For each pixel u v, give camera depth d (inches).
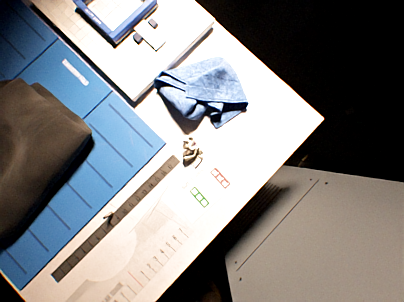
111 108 14.33
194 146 13.34
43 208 13.65
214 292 44.95
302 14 51.47
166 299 44.81
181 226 13.71
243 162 14.14
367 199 13.54
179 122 14.42
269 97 14.60
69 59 14.69
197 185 13.94
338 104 49.16
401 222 10.64
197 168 14.10
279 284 13.93
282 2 51.80
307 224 16.38
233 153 14.20
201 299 44.80
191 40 14.12
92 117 14.26
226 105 14.37
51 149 11.82
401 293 8.43
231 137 14.31
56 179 12.96
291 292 12.68
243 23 51.26
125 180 13.83
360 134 48.42
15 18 15.01
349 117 48.84
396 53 50.43
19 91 12.35
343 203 15.00
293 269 13.97
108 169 13.90
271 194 26.41
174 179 14.03
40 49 14.77
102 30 13.99
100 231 13.64
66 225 13.51
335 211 15.02
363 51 50.49
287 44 50.69
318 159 38.62
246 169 14.09
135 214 13.79
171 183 14.00
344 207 14.62
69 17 14.30
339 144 48.19
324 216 15.54
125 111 14.30
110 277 13.39
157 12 14.33
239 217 29.18
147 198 13.90
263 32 51.01
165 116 14.44
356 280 10.21
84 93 14.44
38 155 11.60
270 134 14.33
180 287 45.06
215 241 46.02
